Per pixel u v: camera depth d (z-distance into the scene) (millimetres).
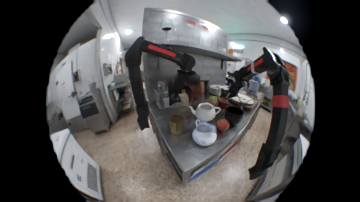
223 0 616
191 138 370
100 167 581
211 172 808
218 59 895
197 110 479
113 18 904
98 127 1187
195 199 489
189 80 383
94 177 315
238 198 336
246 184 476
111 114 1590
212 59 848
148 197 479
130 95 2041
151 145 1248
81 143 790
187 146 329
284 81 89
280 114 105
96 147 919
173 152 302
